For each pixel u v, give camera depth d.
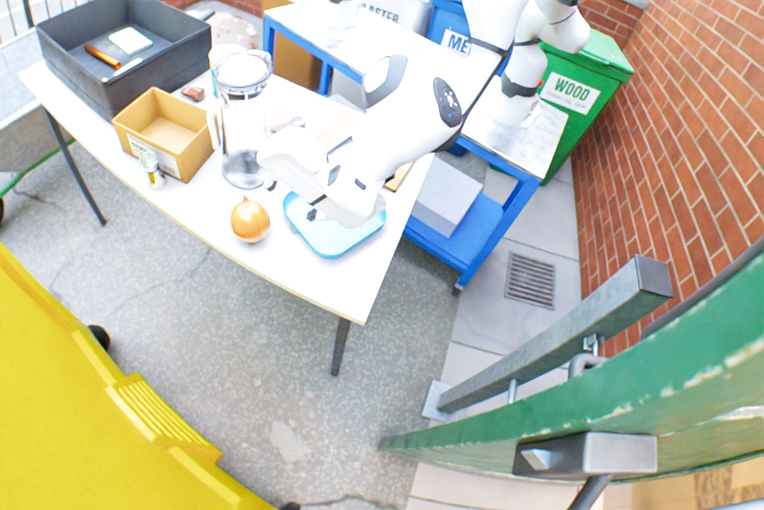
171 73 0.720
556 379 1.080
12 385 0.118
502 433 0.250
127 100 0.593
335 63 1.117
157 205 0.511
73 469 0.104
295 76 2.031
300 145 0.443
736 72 1.025
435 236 1.292
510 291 1.391
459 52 1.714
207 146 0.630
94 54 0.699
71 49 0.675
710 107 1.122
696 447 0.215
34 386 0.151
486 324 1.234
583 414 0.176
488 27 0.542
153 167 0.508
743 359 0.100
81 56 0.683
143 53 0.807
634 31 2.087
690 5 1.478
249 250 0.527
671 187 1.188
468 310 1.269
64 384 0.219
